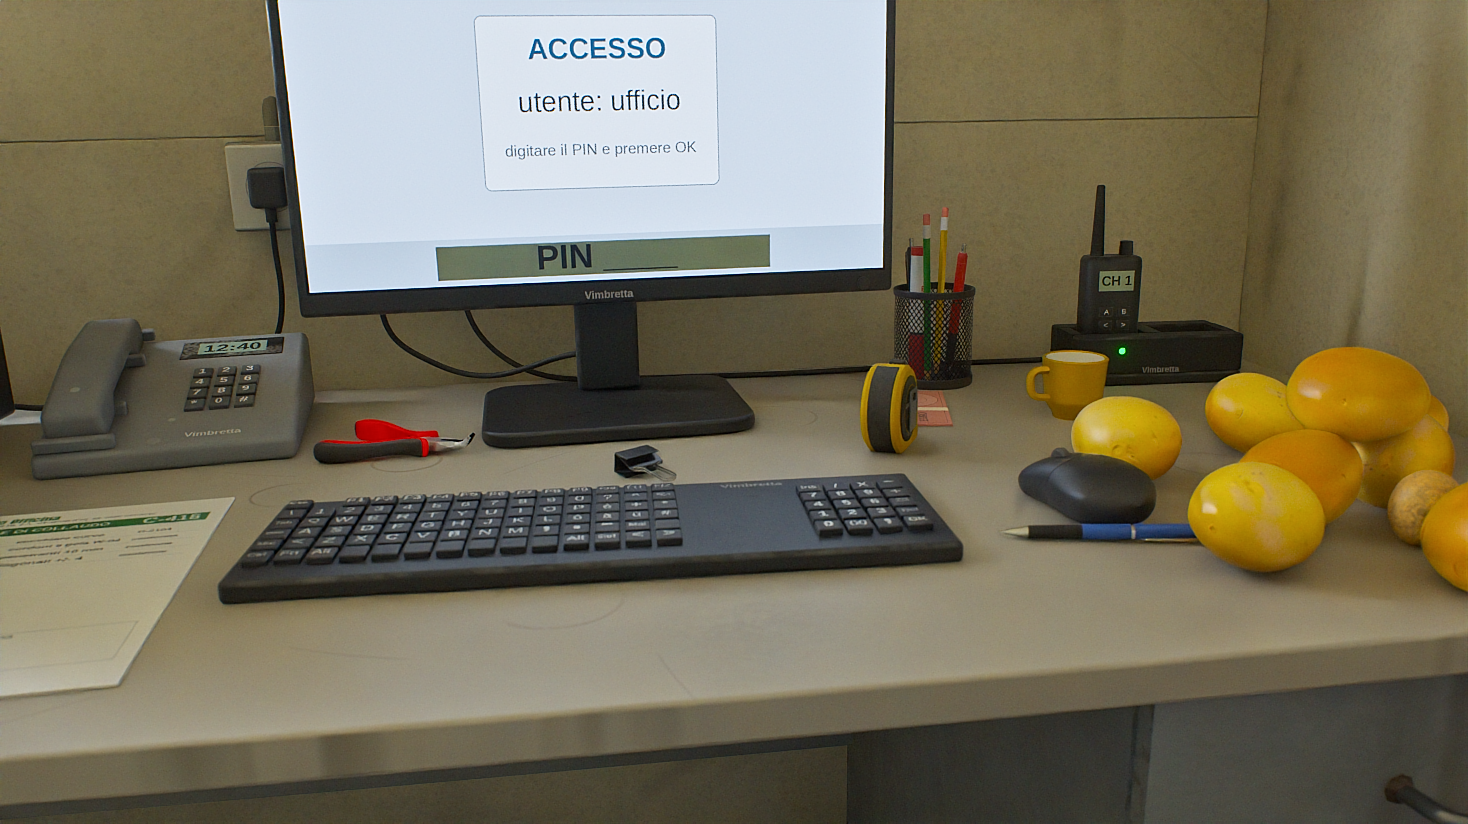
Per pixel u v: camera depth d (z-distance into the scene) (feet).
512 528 2.324
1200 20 4.165
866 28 3.304
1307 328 4.069
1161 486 2.691
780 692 1.755
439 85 3.120
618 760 4.171
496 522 2.361
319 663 1.876
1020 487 2.630
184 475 2.928
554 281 3.312
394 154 3.142
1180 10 4.145
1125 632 1.932
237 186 3.702
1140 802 2.005
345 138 3.108
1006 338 4.369
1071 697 1.824
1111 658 1.841
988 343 4.364
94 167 3.771
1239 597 2.062
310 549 2.261
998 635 1.932
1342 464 2.288
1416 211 3.502
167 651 1.929
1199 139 4.278
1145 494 2.379
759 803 4.731
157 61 3.718
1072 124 4.196
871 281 3.500
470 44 3.110
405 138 3.137
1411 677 1.909
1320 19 3.901
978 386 3.735
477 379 4.127
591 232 3.298
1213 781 1.996
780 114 3.318
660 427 3.170
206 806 4.394
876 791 3.971
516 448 3.117
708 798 4.692
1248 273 4.414
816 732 1.775
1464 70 3.278
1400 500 2.244
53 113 3.713
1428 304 3.474
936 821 3.261
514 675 1.824
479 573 2.150
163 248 3.865
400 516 2.405
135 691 1.791
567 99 3.194
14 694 1.774
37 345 3.886
